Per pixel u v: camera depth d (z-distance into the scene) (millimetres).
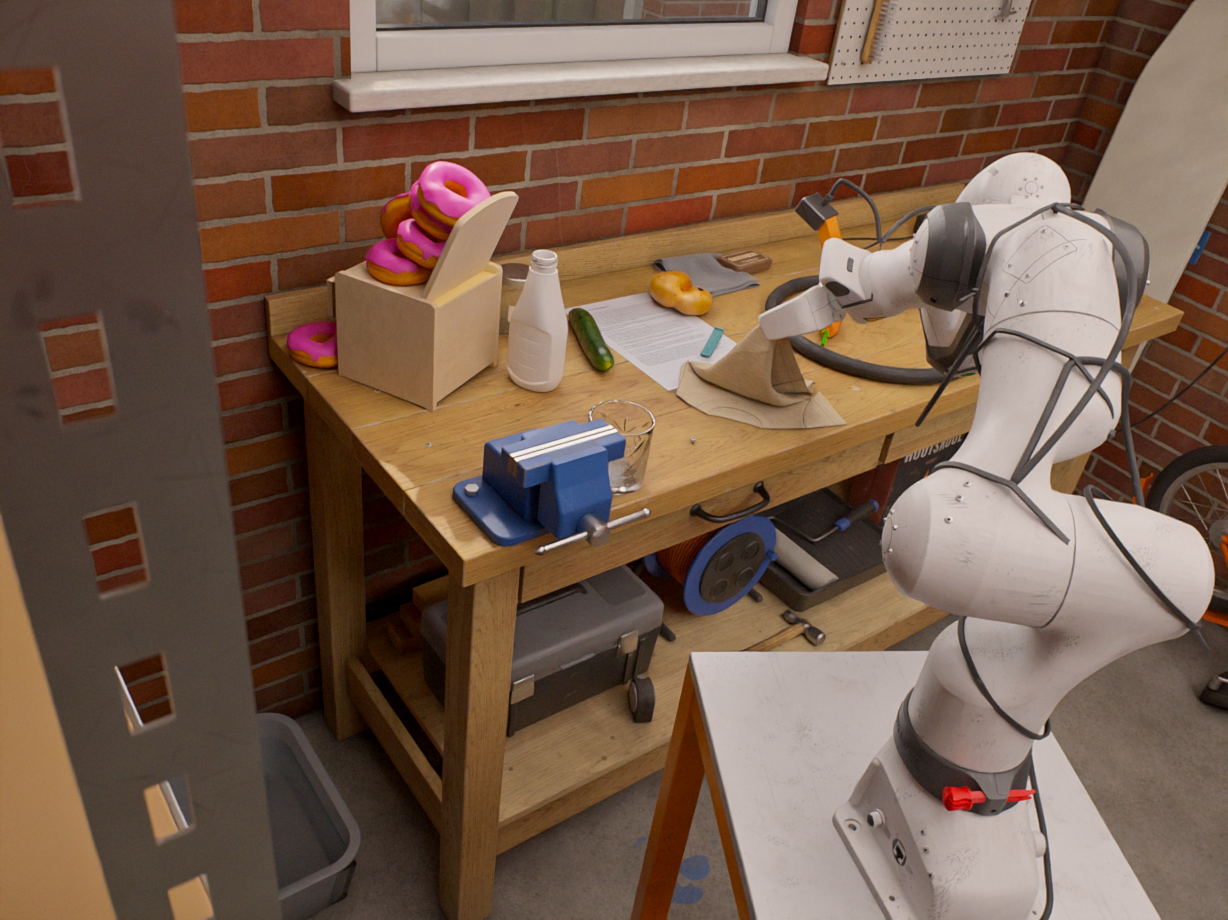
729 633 2081
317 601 1884
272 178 1451
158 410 177
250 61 1349
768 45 1908
